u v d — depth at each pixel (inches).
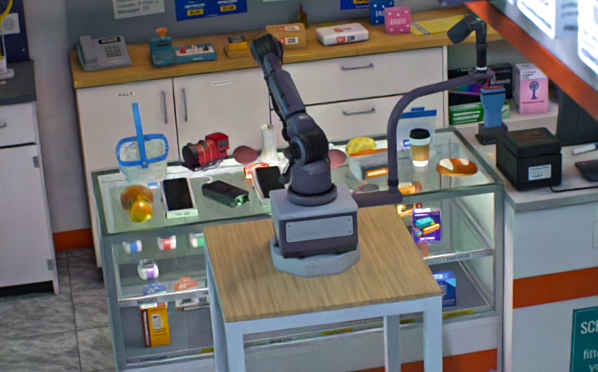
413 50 225.18
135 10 229.46
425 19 234.87
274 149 175.22
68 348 211.45
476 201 179.38
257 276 145.80
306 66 222.64
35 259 223.93
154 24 231.03
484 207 176.22
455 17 234.44
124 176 176.55
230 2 232.18
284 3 234.08
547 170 166.25
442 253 189.58
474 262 183.71
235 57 220.95
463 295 178.68
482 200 176.70
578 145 178.76
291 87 144.95
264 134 174.37
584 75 58.51
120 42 224.41
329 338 169.99
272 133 174.38
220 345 161.95
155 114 220.67
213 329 161.02
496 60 245.36
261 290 142.89
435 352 143.35
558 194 165.22
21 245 222.57
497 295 172.44
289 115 144.38
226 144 174.76
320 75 223.67
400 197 146.00
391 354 166.08
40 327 217.94
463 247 188.08
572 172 170.95
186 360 167.29
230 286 144.05
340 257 144.80
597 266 170.02
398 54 224.93
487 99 179.07
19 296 227.96
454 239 189.15
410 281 142.90
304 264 144.36
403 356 173.02
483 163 172.80
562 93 165.22
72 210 240.81
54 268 226.02
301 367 170.74
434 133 182.81
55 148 236.07
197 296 165.69
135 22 230.26
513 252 166.94
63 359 208.45
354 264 147.12
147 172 168.18
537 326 171.56
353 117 227.45
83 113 218.26
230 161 178.62
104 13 228.66
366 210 159.34
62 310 222.82
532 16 53.11
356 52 222.78
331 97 225.42
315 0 234.94
